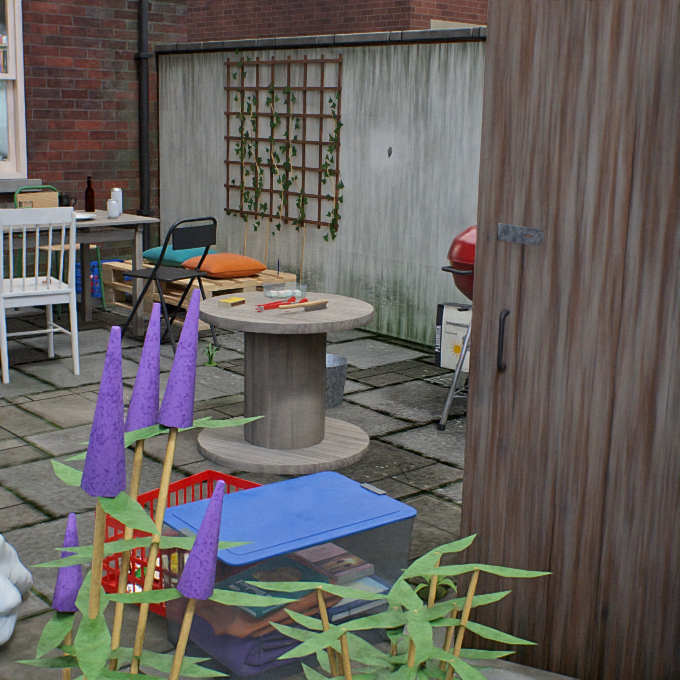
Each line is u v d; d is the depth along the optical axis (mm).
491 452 2556
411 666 1125
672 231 2274
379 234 6511
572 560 2514
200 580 866
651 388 2356
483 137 2423
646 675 2483
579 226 2362
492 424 2542
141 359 936
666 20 2201
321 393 4292
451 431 4667
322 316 4083
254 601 883
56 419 4688
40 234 7753
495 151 2417
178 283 6759
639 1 2218
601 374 2401
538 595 2569
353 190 6638
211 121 7690
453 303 5830
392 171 6358
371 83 6399
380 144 6407
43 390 5158
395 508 2770
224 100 7539
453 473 4121
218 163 7689
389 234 6445
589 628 2526
